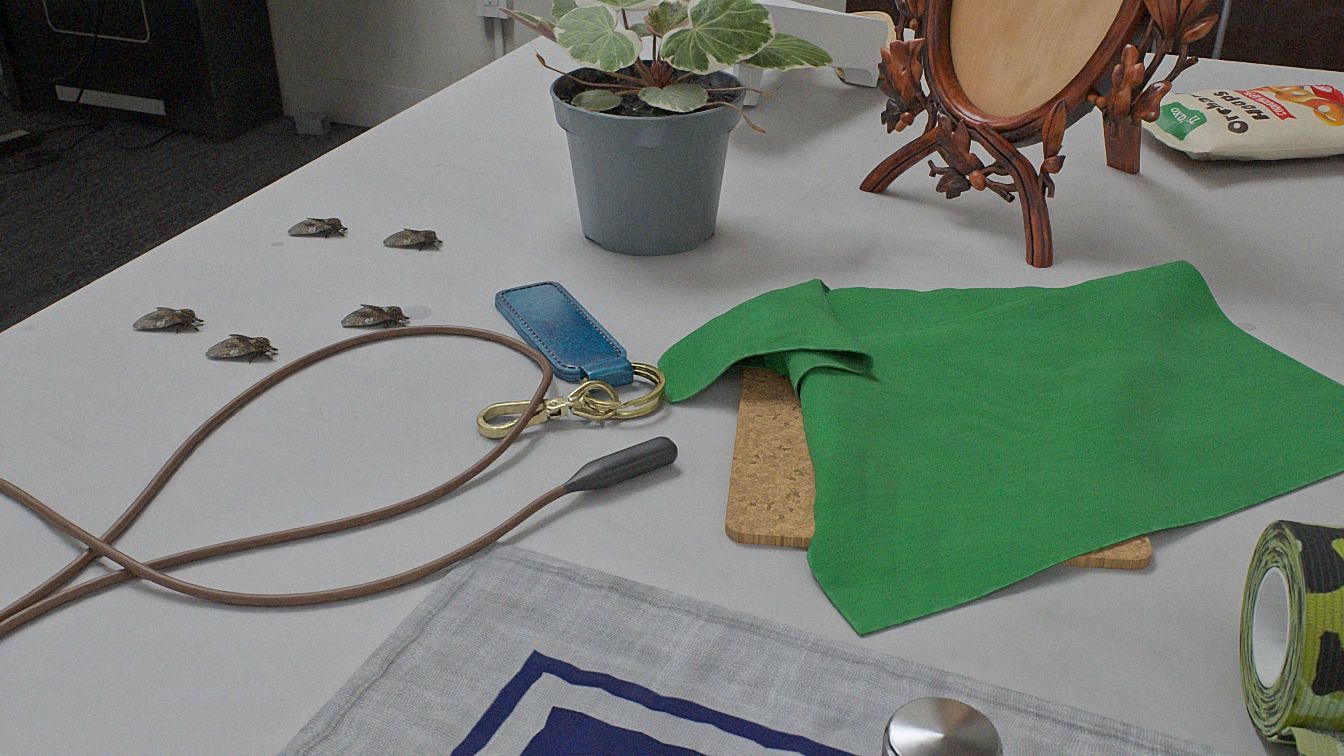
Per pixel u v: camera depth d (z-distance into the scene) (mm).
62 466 444
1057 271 585
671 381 492
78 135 2939
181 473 441
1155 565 399
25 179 2700
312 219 619
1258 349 518
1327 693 306
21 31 2976
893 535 402
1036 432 455
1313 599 307
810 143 732
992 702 346
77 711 343
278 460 448
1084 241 614
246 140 2914
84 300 555
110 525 415
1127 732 337
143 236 2446
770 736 335
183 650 364
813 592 387
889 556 395
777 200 657
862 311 532
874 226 629
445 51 2839
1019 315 519
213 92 2831
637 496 430
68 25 2920
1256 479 438
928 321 527
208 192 2641
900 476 430
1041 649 366
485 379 497
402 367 505
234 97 2896
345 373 501
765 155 714
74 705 345
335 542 408
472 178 682
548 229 624
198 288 566
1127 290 534
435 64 2864
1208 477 439
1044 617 378
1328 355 517
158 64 2873
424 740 333
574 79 600
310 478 438
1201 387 491
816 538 396
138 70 2902
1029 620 376
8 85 3046
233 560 399
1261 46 1854
